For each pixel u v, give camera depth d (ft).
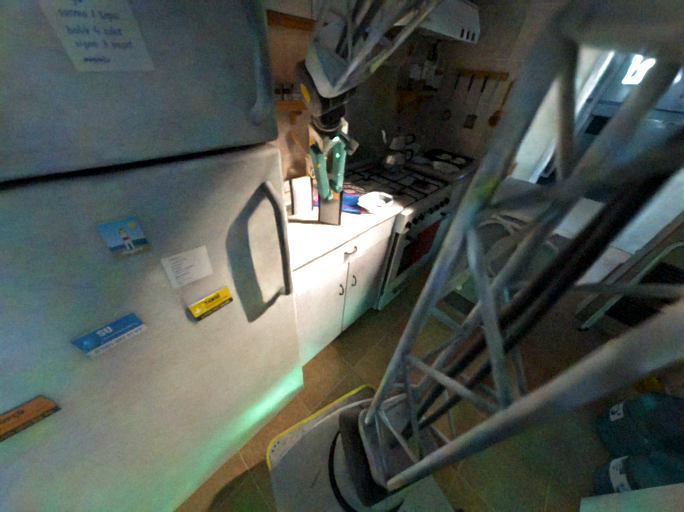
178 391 1.998
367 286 4.688
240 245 1.731
